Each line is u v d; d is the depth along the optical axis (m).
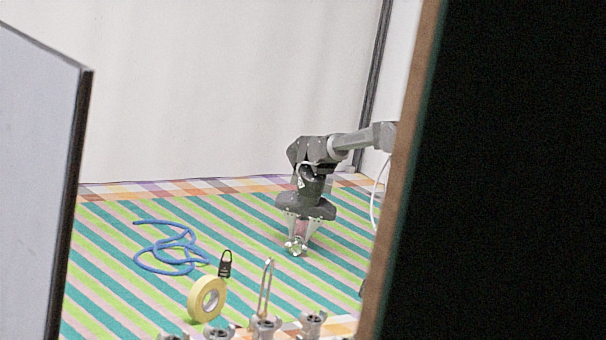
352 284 2.945
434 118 1.379
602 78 1.535
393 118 3.685
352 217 3.391
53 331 1.996
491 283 1.520
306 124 3.638
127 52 3.227
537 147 1.498
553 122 1.502
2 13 2.990
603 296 1.672
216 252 2.981
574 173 1.556
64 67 1.909
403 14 3.644
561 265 1.595
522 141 1.478
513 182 1.490
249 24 3.425
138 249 2.911
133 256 2.853
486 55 1.399
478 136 1.430
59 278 1.974
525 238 1.534
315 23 3.552
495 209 1.484
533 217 1.532
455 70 1.377
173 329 2.546
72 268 2.738
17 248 2.032
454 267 1.471
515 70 1.435
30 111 1.986
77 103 1.901
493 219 1.487
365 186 3.671
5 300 2.066
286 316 2.707
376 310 1.428
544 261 1.571
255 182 3.527
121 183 3.319
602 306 1.678
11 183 2.038
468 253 1.478
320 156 2.879
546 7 1.436
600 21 1.502
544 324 1.610
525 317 1.584
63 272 1.971
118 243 2.922
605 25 1.510
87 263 2.779
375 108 3.742
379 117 3.726
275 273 2.924
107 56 3.200
